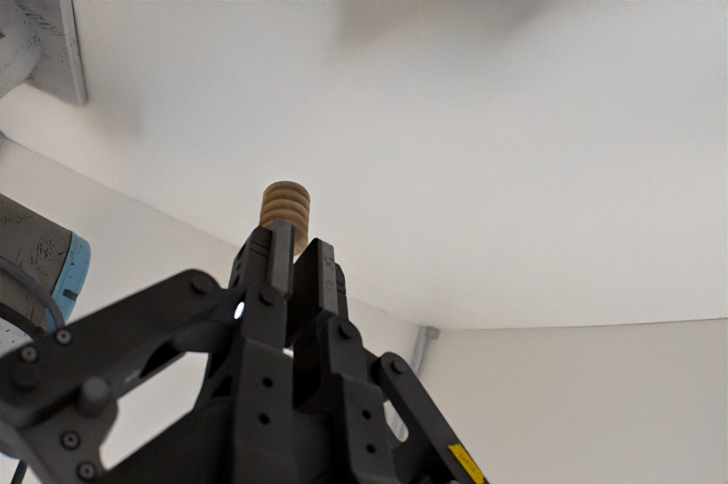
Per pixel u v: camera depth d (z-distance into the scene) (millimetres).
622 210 266
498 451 541
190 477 70
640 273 336
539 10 159
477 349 671
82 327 77
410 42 201
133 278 601
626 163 224
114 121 385
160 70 284
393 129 273
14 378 60
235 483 66
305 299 141
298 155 344
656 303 380
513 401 560
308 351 127
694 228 251
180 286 100
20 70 258
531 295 470
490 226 353
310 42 222
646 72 165
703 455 316
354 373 116
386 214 396
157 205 607
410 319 771
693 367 365
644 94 176
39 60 289
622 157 221
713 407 329
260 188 431
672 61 153
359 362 120
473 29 181
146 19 235
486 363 640
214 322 106
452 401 667
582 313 472
